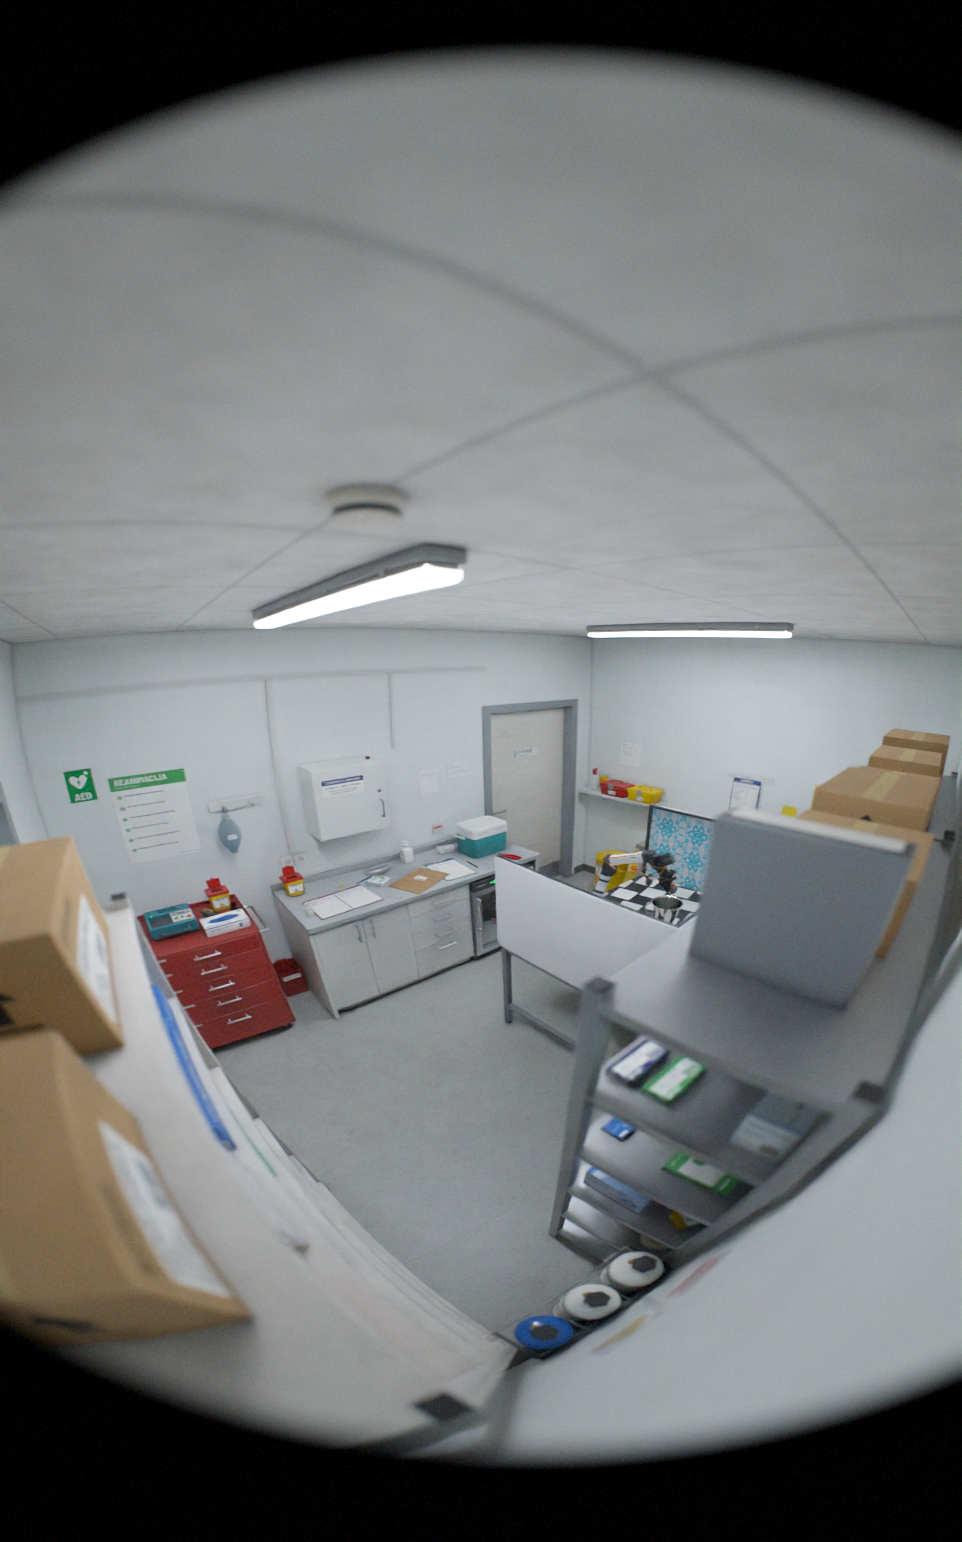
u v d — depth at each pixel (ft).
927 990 2.098
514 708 12.724
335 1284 0.864
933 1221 0.291
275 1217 1.124
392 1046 7.786
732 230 0.296
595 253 0.405
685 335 0.650
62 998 1.278
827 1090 1.391
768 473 1.397
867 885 1.792
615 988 2.212
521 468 1.520
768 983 2.187
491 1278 2.827
